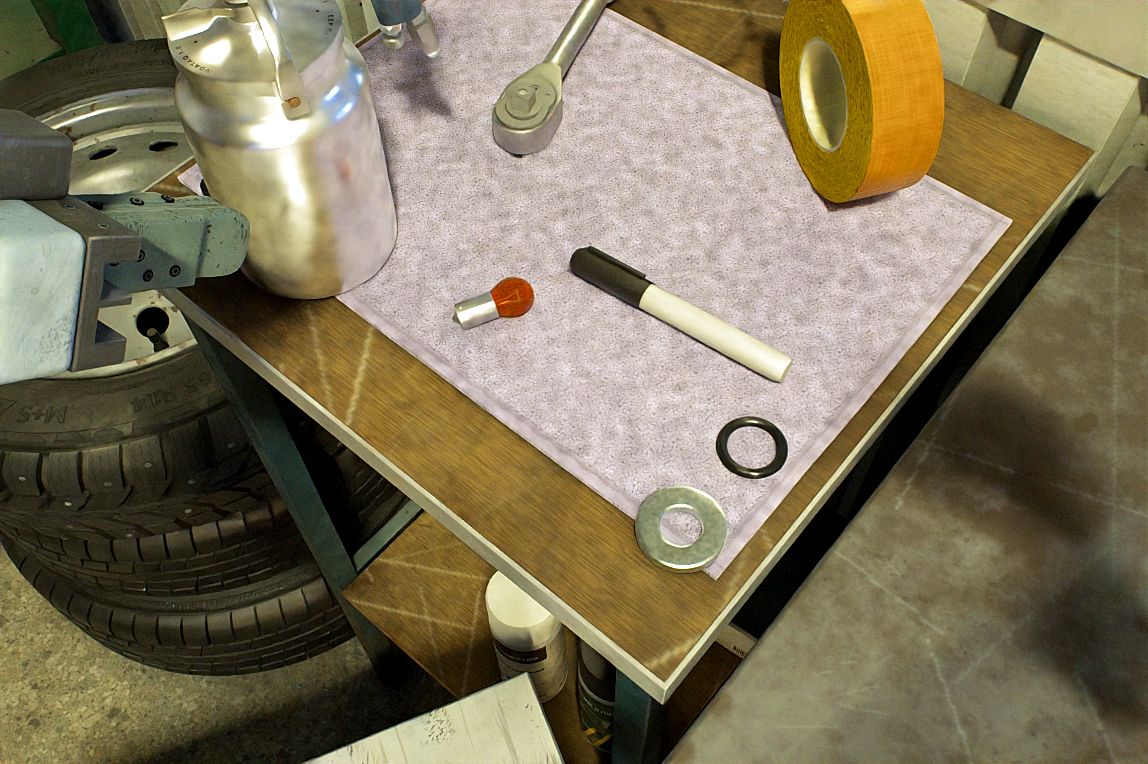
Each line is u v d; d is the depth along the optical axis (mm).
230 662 1305
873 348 577
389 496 1297
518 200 642
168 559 1111
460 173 655
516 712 594
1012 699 475
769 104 684
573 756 1002
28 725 1353
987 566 510
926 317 588
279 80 477
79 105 1175
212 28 496
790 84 638
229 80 479
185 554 1109
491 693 600
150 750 1333
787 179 648
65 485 936
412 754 582
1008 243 622
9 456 934
